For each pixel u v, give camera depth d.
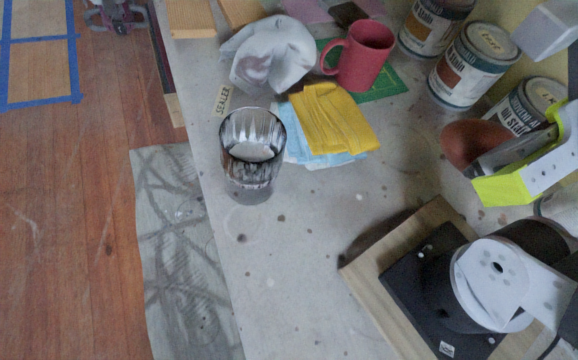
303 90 0.552
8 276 0.963
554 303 0.241
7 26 1.461
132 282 1.012
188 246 1.095
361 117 0.507
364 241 0.427
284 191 0.446
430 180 0.498
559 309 0.238
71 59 1.426
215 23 0.603
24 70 1.354
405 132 0.542
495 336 0.355
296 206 0.437
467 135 0.290
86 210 1.102
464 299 0.309
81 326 0.930
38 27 1.490
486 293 0.295
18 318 0.915
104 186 1.156
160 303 0.990
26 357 0.873
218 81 0.530
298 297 0.377
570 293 0.227
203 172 0.440
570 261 0.247
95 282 0.994
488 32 0.527
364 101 0.559
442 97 0.578
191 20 0.568
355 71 0.525
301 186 0.454
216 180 0.437
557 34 0.175
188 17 0.570
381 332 0.366
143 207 1.139
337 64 0.558
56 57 1.418
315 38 0.630
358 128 0.489
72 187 1.134
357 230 0.434
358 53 0.496
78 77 1.383
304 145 0.474
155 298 0.996
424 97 0.595
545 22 0.177
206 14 0.583
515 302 0.268
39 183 1.122
